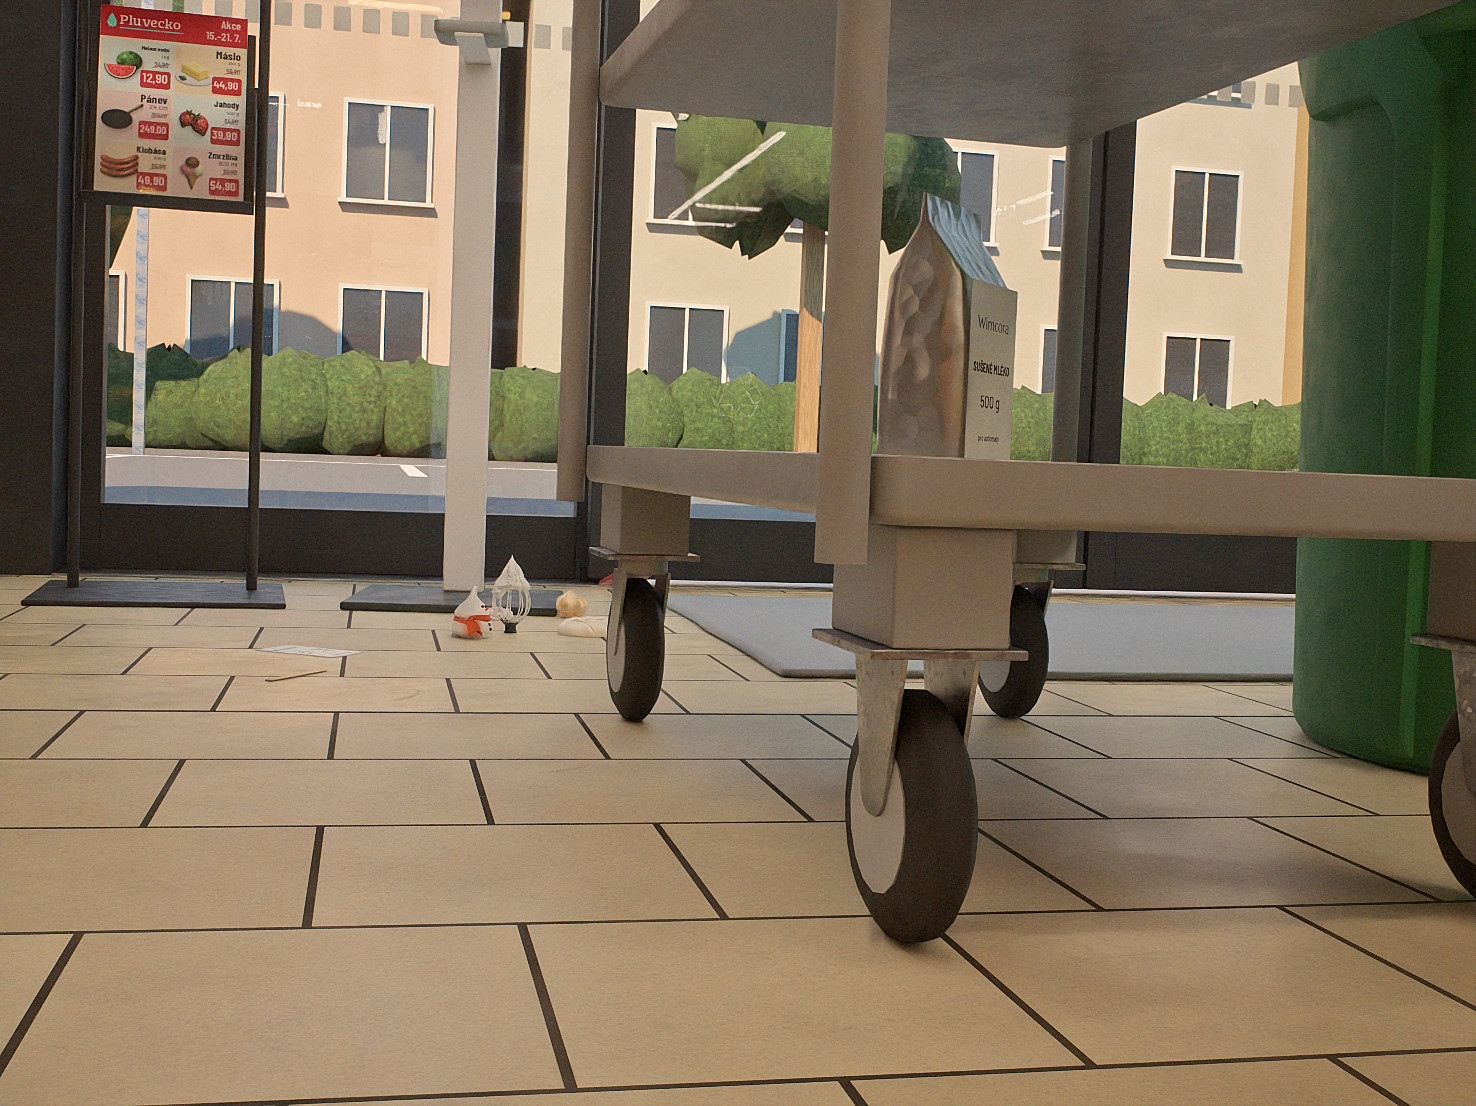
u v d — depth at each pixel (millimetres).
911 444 1339
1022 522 777
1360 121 1394
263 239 2444
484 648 1949
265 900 857
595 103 1456
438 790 1145
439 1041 666
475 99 2493
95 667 1666
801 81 1344
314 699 1520
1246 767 1359
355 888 887
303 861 939
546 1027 687
